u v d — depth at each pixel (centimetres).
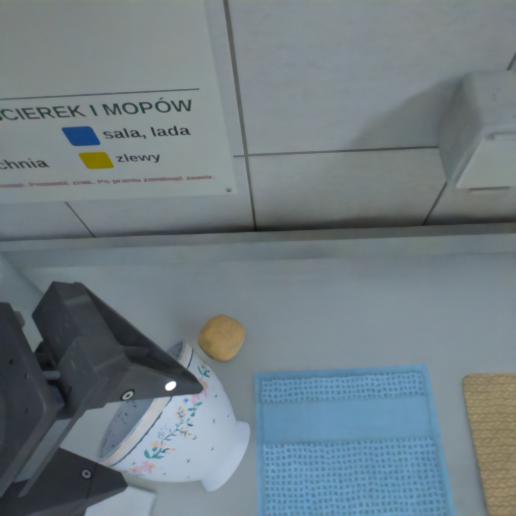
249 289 54.1
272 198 48.2
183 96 34.7
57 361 22.5
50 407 19.3
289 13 28.8
